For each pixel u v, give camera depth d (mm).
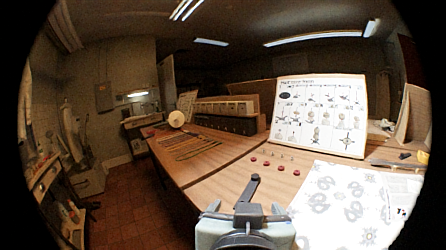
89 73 1411
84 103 1435
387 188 95
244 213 108
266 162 408
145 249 547
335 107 375
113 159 1929
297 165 364
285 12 1766
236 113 708
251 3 1588
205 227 104
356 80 304
